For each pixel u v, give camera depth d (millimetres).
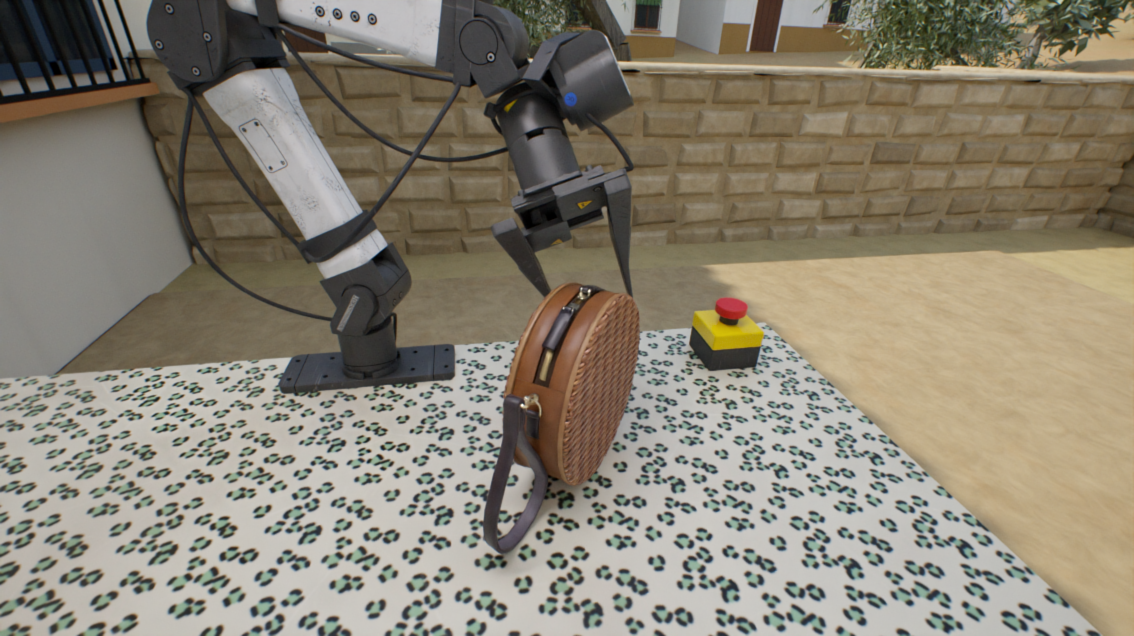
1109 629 1217
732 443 540
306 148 497
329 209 513
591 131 3076
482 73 424
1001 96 3520
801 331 2454
